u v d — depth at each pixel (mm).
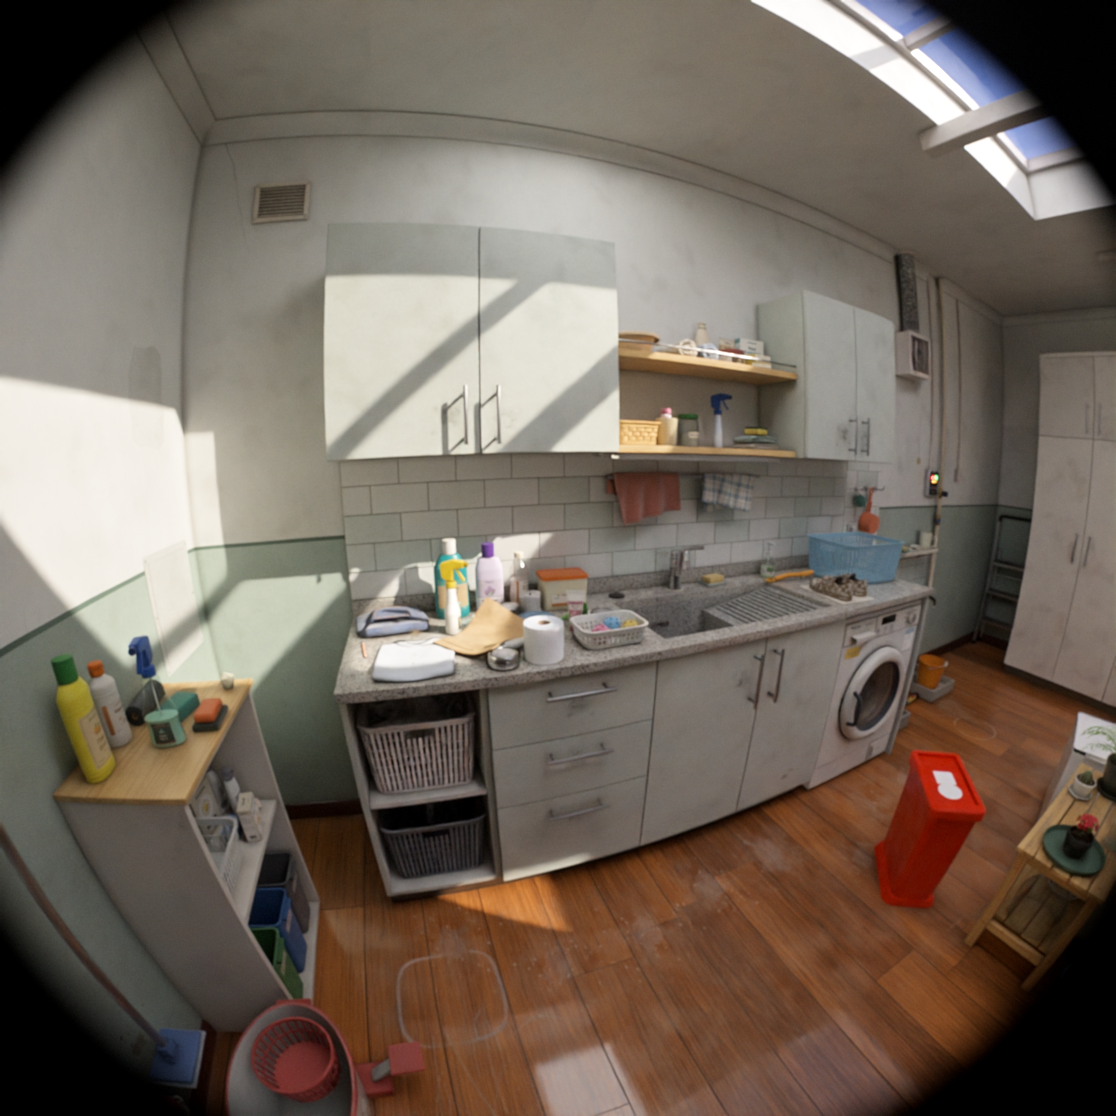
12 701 498
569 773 1321
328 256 1092
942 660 2464
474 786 1295
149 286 976
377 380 1211
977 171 1116
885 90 893
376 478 1536
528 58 1006
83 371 738
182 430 1296
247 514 1431
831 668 1608
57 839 518
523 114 1298
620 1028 893
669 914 1274
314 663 1597
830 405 1712
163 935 653
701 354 1591
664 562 1939
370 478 1529
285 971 854
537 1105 685
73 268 631
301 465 1459
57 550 677
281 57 838
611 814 1410
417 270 1176
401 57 951
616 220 1599
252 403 1365
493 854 1346
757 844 1538
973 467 2676
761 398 1927
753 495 2020
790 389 1752
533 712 1241
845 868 1334
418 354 1230
